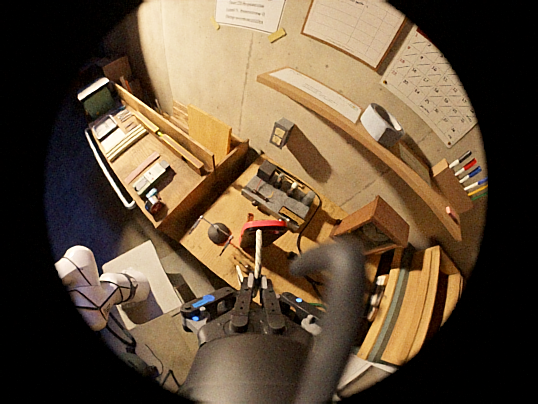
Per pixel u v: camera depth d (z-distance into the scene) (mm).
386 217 420
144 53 674
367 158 478
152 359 680
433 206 267
